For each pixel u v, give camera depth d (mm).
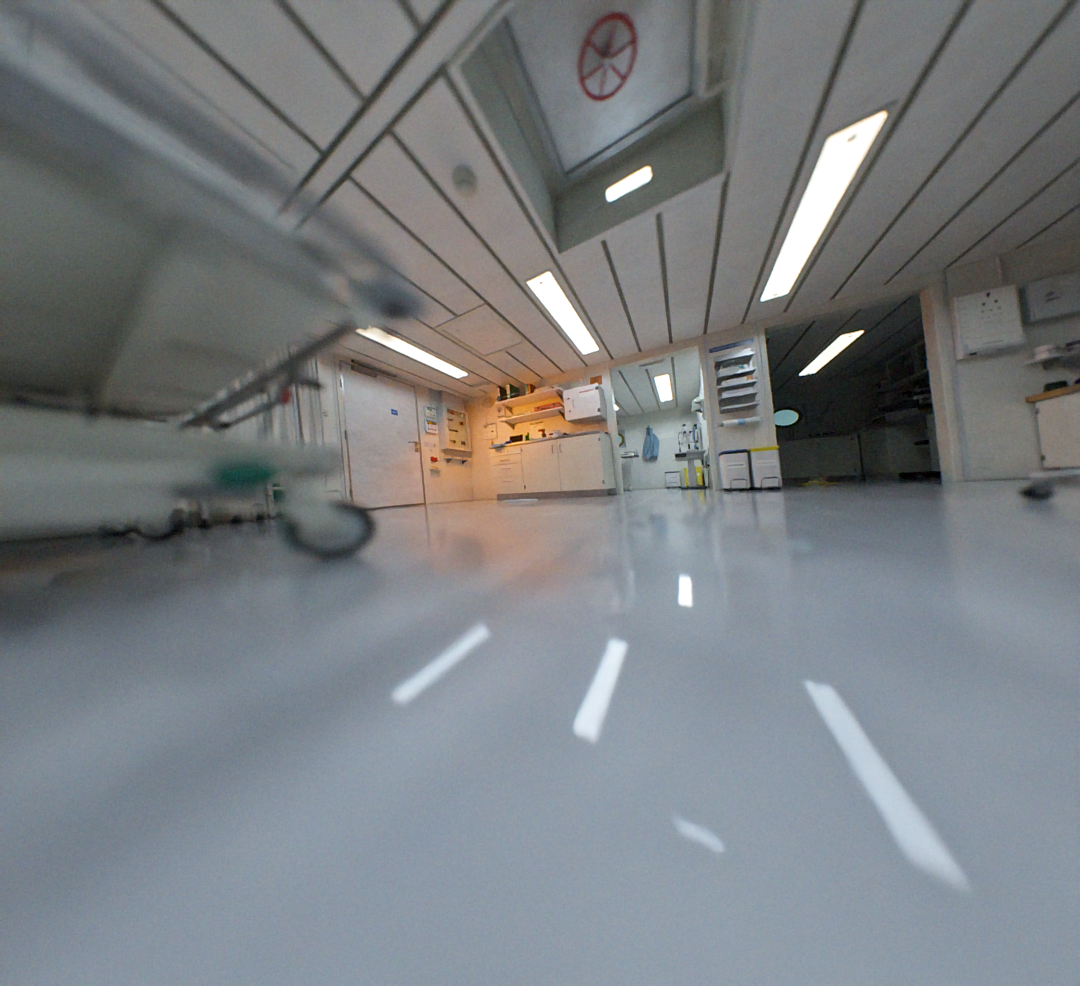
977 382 2012
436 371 3289
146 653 216
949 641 176
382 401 3157
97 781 115
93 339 533
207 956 68
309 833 93
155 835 94
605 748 117
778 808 92
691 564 368
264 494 2201
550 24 1068
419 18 854
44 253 353
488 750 119
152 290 375
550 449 3113
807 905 71
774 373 3948
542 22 1063
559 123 1359
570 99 1278
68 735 139
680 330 2691
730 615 225
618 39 1113
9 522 296
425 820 94
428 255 1695
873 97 1090
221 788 109
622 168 1544
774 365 3663
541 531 731
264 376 722
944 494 1127
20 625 286
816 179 1366
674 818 91
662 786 101
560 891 76
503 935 69
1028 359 1907
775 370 3843
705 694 143
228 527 1484
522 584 327
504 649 194
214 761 121
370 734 130
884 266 1996
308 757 120
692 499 1676
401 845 88
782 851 82
